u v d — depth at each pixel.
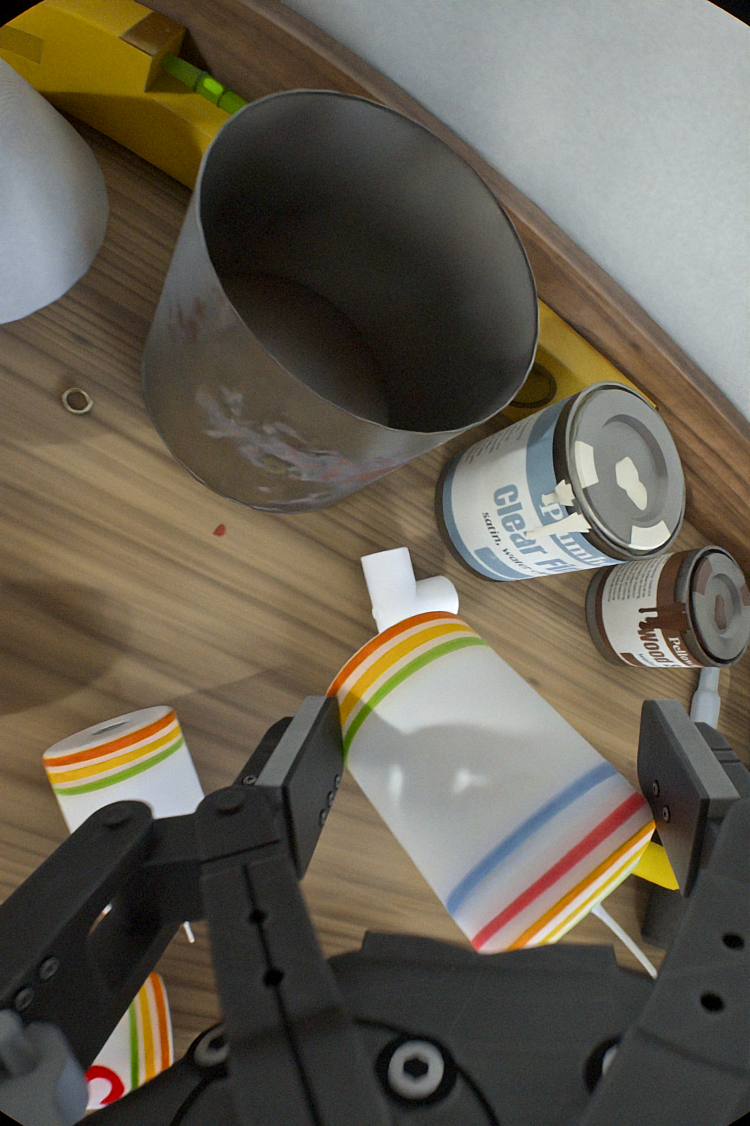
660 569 0.340
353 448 0.194
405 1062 0.052
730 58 0.182
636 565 0.362
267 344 0.288
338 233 0.263
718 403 0.334
